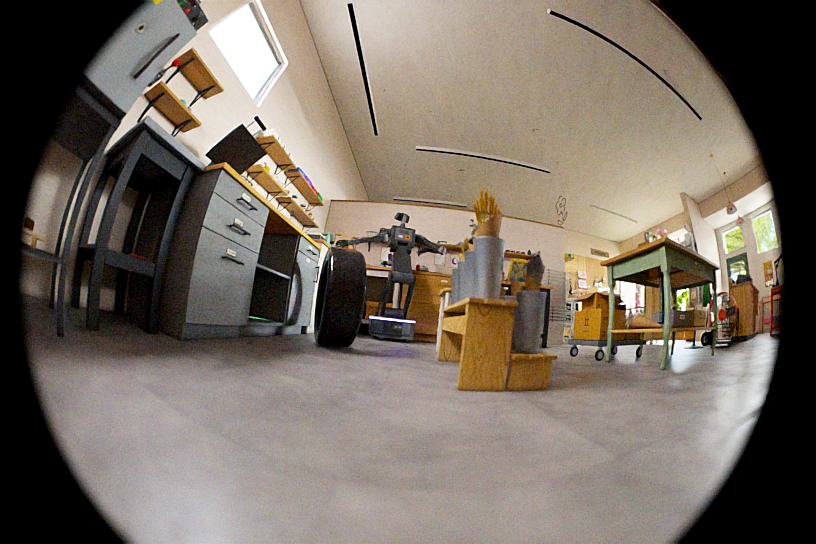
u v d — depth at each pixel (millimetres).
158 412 236
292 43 1693
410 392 773
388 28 1914
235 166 1322
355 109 3588
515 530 149
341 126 3975
